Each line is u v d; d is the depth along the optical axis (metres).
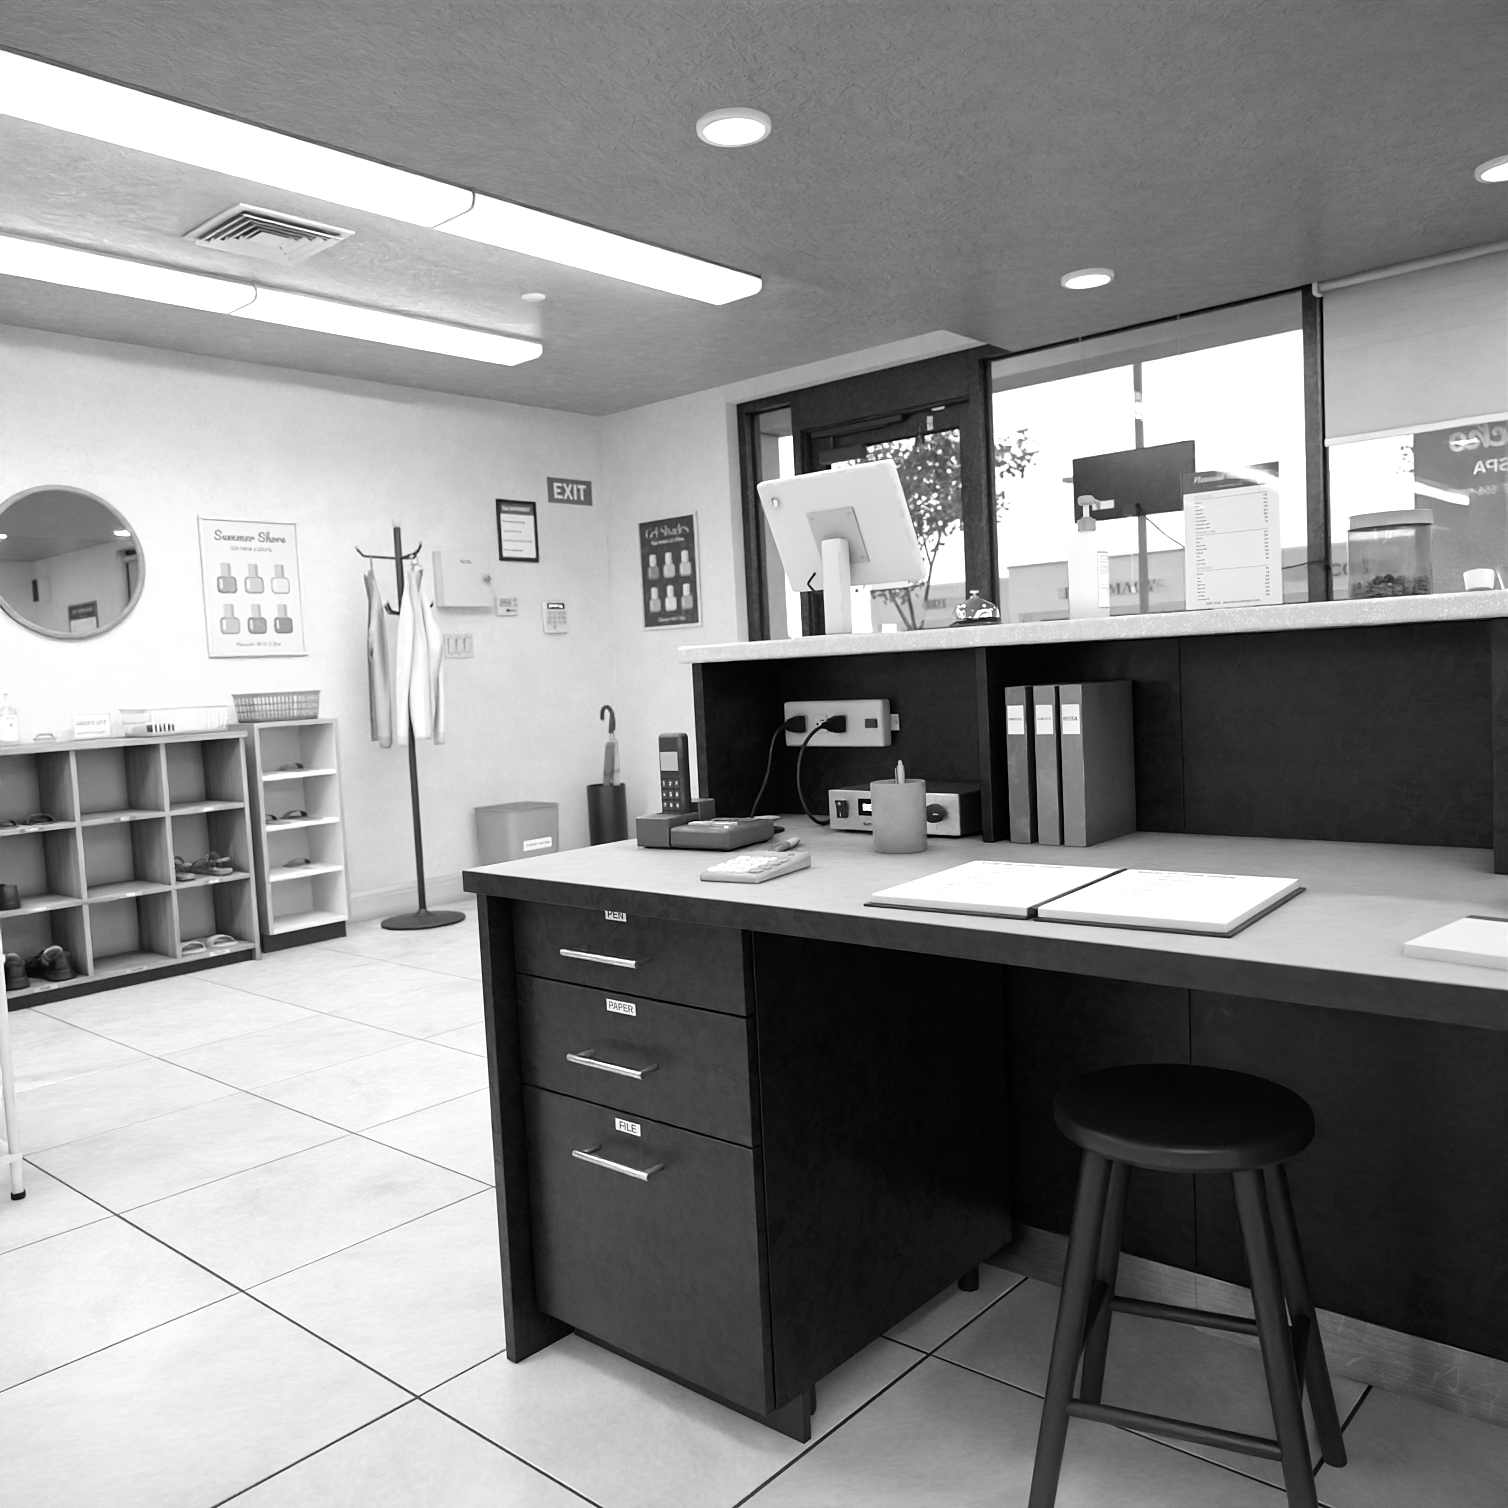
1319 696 1.722
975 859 1.719
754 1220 1.608
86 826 4.740
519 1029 1.912
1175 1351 1.858
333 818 5.206
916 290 4.142
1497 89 2.831
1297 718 1.744
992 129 2.909
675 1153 1.696
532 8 2.286
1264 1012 1.807
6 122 2.974
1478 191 3.478
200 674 5.088
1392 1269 1.720
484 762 6.133
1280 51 2.597
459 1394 1.839
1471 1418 1.664
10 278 4.059
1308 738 1.736
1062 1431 1.442
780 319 4.985
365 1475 1.661
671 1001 1.677
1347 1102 1.741
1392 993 1.022
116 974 4.513
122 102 2.804
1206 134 2.999
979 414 5.267
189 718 4.985
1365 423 4.271
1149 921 1.232
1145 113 2.864
